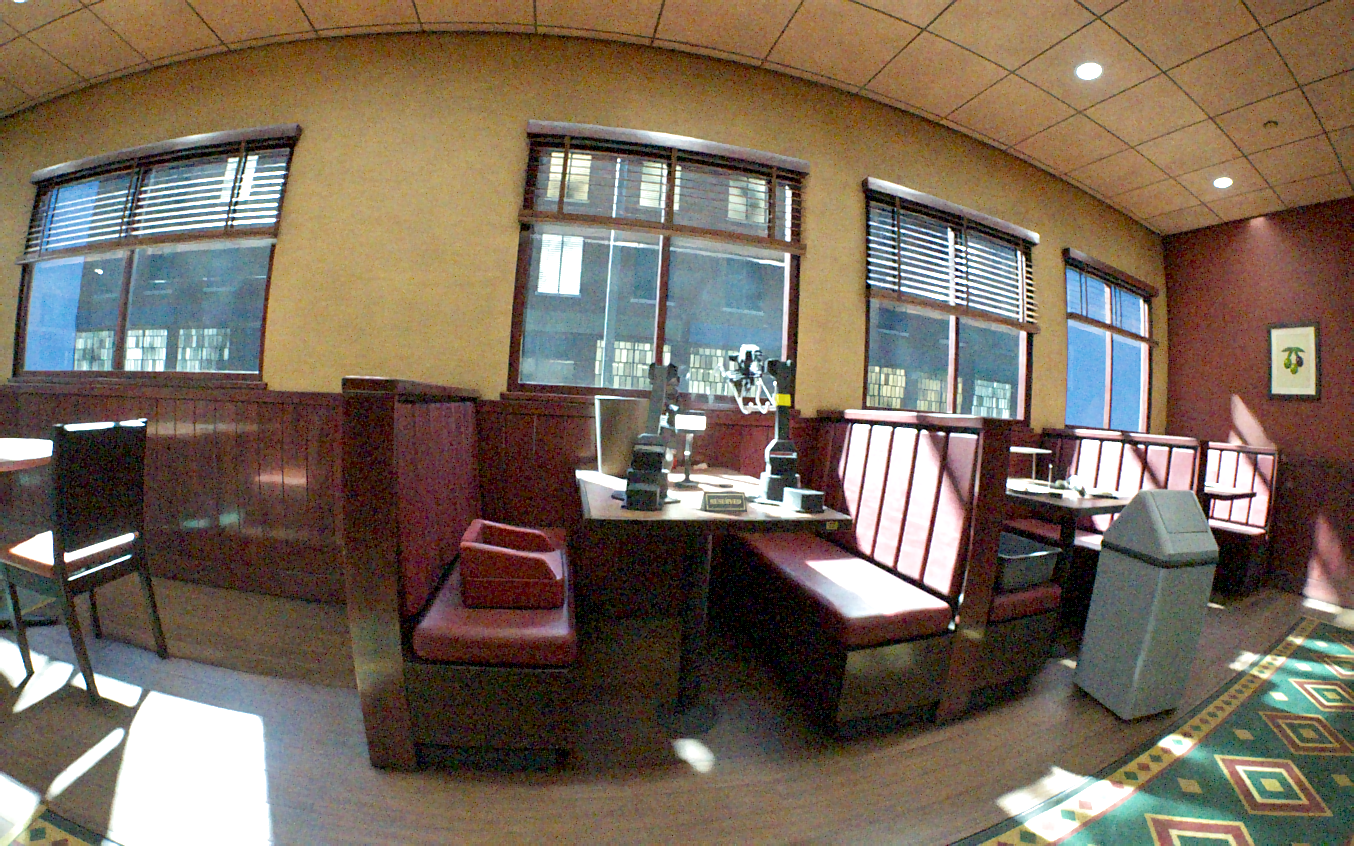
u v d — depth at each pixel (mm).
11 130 1339
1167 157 2152
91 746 727
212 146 1786
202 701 1133
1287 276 2084
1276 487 2180
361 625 1096
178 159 1793
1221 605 2088
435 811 1004
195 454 1920
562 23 2067
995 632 1505
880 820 1053
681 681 1558
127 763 749
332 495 2096
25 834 363
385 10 1801
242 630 1646
